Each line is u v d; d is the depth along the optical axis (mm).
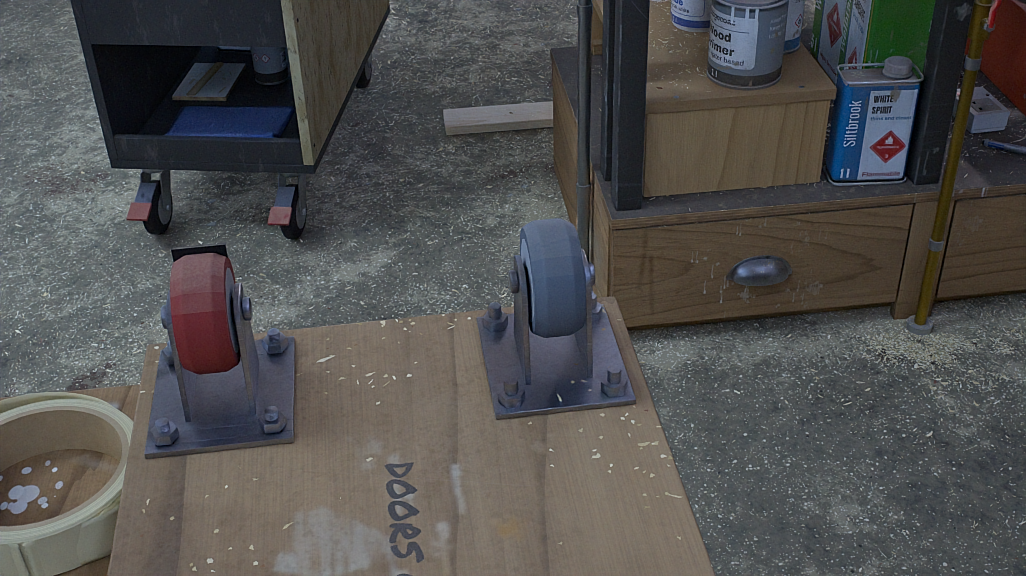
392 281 2123
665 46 1929
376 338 564
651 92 1798
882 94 1791
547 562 450
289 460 498
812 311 2011
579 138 1897
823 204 1844
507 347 550
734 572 1565
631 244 1847
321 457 499
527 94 2702
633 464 491
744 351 1936
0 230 2298
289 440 506
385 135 2564
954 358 1906
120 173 2464
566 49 2315
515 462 494
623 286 1889
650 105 1772
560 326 506
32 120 2668
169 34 2025
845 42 2022
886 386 1856
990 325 1972
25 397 600
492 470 490
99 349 1988
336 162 2475
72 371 1943
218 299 485
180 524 471
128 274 2164
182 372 506
